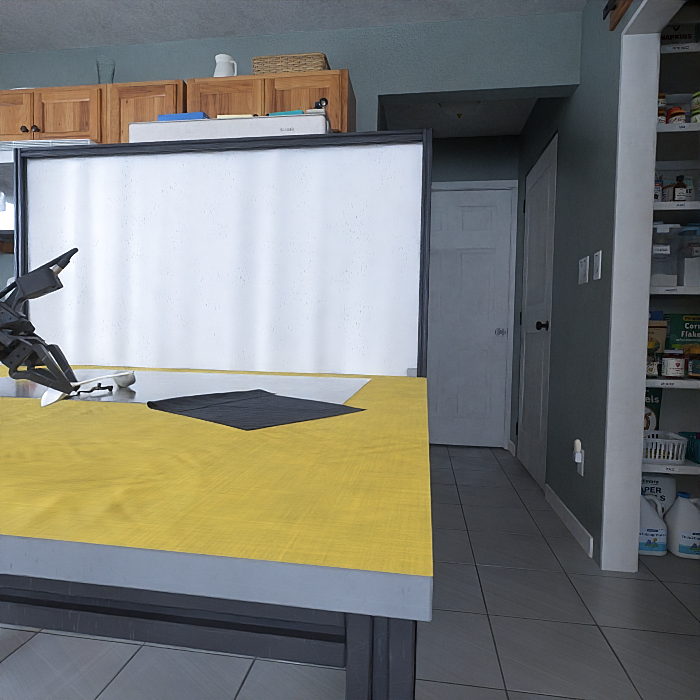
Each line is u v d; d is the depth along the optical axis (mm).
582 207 2208
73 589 331
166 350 1676
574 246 2310
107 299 1706
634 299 1825
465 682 1261
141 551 311
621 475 1855
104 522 350
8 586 340
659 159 2210
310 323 1589
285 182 1591
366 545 321
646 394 2176
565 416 2384
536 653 1380
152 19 2402
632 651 1397
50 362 660
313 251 1582
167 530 339
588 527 2032
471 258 3801
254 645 312
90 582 318
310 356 1591
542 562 1930
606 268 1905
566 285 2421
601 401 1923
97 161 1696
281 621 318
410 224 1530
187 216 1646
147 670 1282
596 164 2043
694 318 2138
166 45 2585
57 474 461
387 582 286
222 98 2222
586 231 2147
